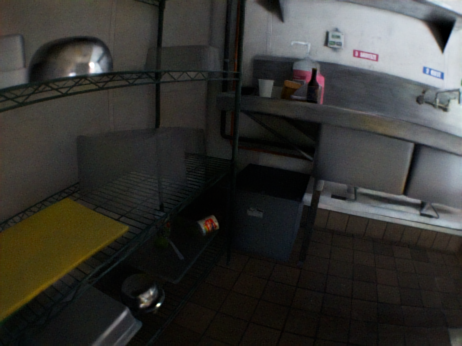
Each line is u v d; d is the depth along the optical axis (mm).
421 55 1220
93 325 683
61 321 659
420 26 1146
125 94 1126
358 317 1094
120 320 736
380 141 1063
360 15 1293
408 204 1578
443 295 1119
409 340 892
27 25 552
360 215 1749
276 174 1684
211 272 1420
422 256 1506
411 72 1293
